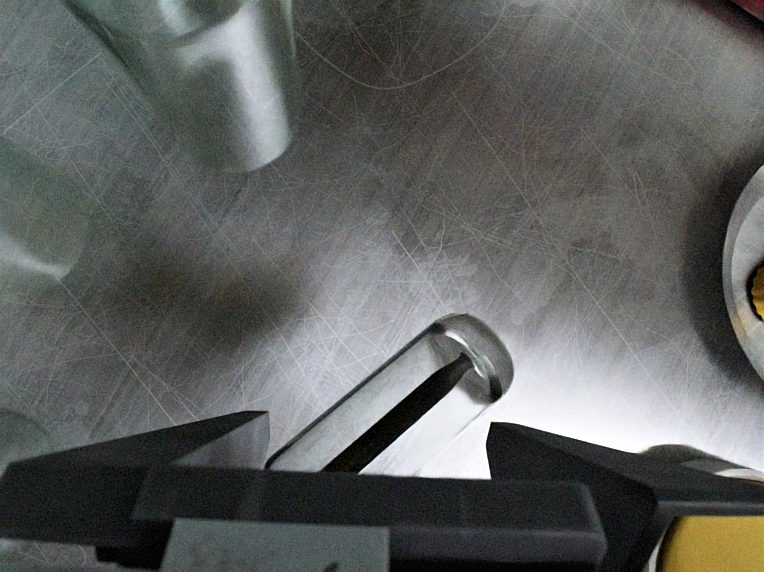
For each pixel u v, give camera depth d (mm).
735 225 279
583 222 282
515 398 274
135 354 260
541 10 287
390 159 276
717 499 77
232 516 65
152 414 259
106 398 257
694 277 285
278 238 269
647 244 284
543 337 277
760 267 287
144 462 78
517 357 275
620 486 87
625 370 279
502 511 68
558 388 276
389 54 279
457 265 275
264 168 270
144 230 264
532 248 279
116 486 73
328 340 268
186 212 266
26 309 257
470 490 70
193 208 266
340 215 272
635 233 284
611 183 285
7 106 262
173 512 65
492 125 281
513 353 275
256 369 264
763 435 283
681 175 288
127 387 259
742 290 285
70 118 264
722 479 87
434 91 280
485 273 276
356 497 69
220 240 266
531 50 285
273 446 262
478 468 270
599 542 68
